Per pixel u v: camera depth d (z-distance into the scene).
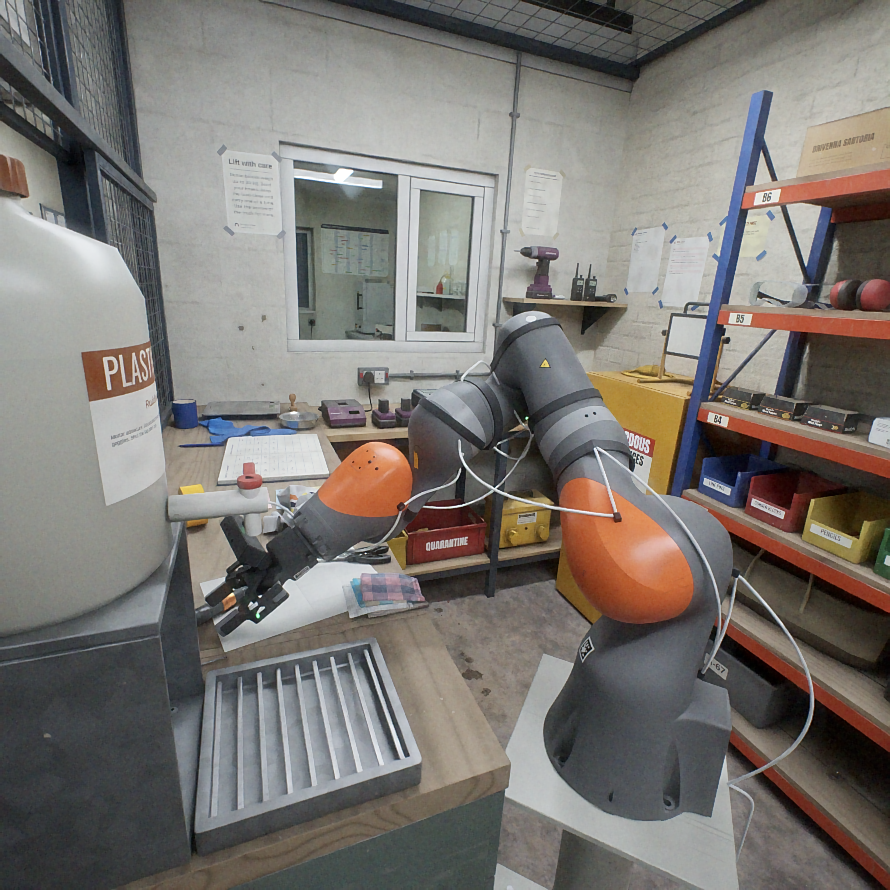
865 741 1.606
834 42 1.643
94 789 0.415
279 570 0.745
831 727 1.653
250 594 0.719
